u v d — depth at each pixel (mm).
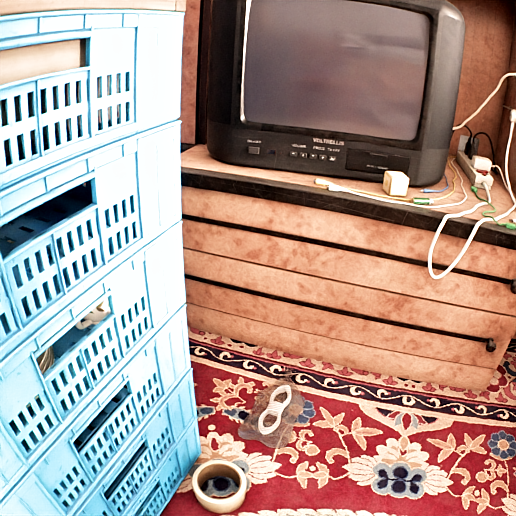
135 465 502
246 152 916
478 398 914
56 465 341
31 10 206
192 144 1092
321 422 856
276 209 876
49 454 326
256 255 942
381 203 795
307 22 760
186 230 968
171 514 620
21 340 283
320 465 752
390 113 832
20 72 235
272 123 883
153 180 428
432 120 826
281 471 735
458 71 794
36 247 289
